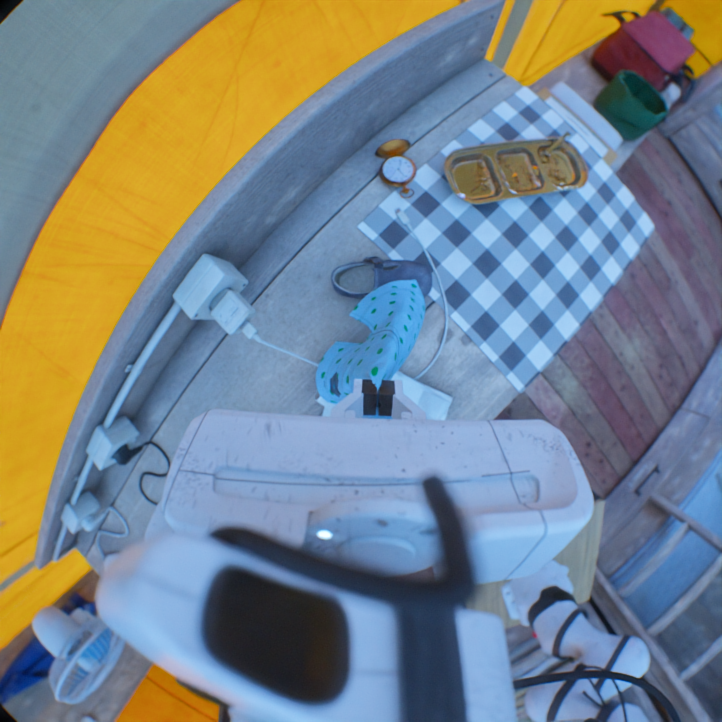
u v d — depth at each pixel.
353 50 0.326
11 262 0.175
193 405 0.491
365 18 0.275
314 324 0.465
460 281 0.445
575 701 0.264
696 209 1.134
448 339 0.458
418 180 0.430
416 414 0.174
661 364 1.263
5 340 0.221
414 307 0.341
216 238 0.344
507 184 0.421
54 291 0.263
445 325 0.453
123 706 0.682
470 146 0.394
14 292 0.203
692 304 1.210
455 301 0.449
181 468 0.123
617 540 1.078
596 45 0.679
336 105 0.295
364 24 0.286
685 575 0.941
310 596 0.051
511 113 0.404
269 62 0.262
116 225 0.291
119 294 0.385
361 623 0.053
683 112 0.842
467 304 0.449
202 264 0.343
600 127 0.674
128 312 0.323
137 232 0.332
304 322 0.465
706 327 1.217
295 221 0.448
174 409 0.494
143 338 0.362
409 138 0.424
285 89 0.322
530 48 0.643
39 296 0.243
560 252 0.431
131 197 0.280
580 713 0.237
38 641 0.566
